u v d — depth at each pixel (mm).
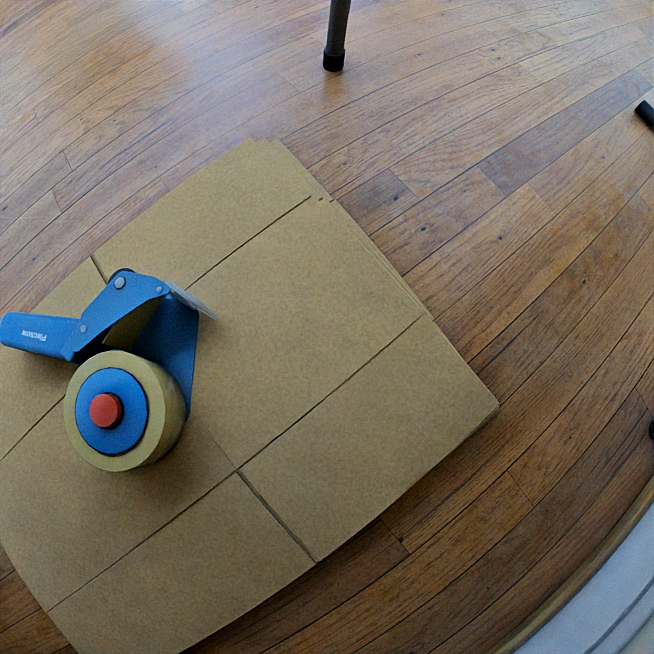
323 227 367
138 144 420
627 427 347
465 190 405
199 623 285
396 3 492
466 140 422
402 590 315
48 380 333
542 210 402
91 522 304
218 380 335
